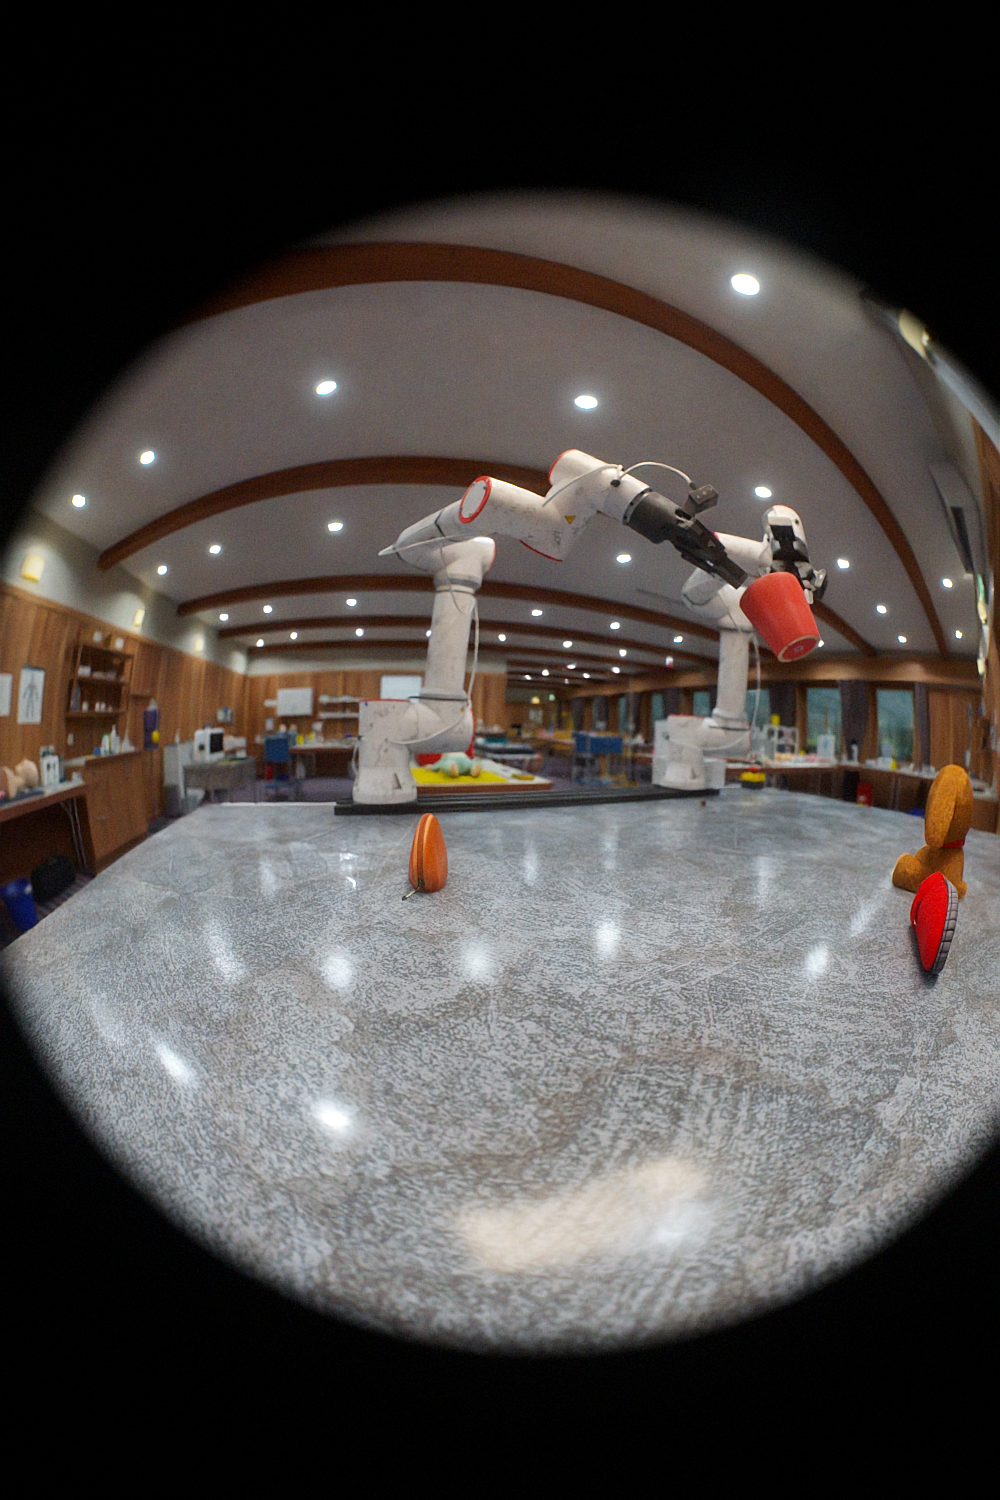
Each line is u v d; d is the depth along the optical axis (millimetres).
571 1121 124
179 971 140
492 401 1221
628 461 1825
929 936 141
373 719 752
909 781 3987
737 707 1057
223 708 4984
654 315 331
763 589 403
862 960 210
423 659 7830
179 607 2626
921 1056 54
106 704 1322
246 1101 68
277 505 1762
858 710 4952
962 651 2292
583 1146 104
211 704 4523
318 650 6904
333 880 411
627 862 543
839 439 701
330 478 1542
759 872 475
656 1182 70
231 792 1630
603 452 1753
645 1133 109
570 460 417
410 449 1611
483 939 322
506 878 474
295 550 2683
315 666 6928
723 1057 159
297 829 602
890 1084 55
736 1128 94
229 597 3030
